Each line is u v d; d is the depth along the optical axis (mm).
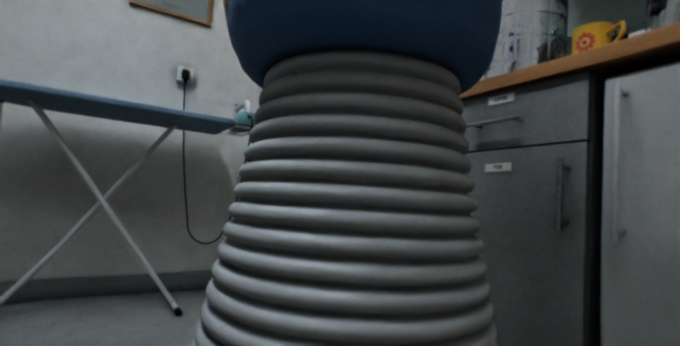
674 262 738
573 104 908
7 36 1685
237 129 1900
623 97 827
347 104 435
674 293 737
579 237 872
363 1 400
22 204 1688
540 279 939
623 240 804
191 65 2076
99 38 1850
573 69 897
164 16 2008
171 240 2007
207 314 474
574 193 889
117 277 1862
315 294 389
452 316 421
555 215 922
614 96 803
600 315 831
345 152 422
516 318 983
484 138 1113
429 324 397
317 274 392
